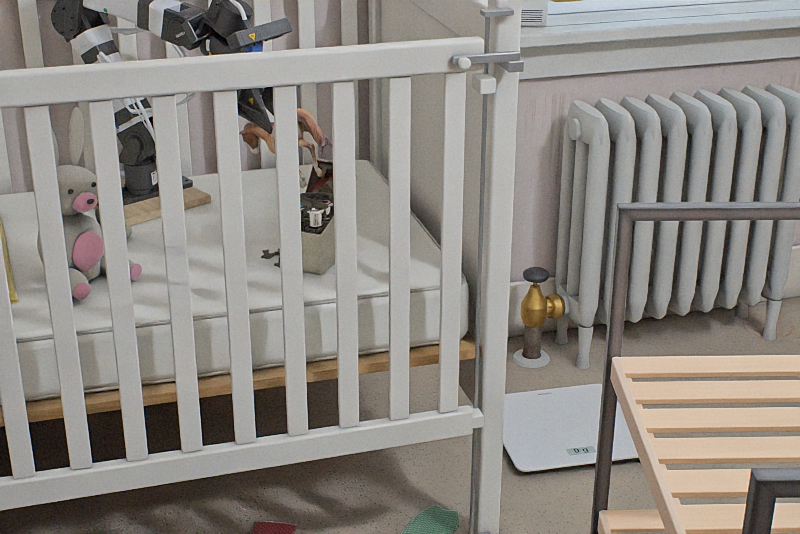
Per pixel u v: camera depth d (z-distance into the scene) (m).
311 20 2.532
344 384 2.005
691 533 0.811
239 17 2.124
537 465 2.483
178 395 1.925
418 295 2.059
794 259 3.200
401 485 2.459
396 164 1.872
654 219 0.975
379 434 2.057
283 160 1.817
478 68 1.840
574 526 2.336
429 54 1.808
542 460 2.499
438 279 2.083
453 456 2.555
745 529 0.647
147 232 2.266
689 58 2.862
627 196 2.730
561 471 2.505
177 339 1.885
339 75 1.781
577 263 2.847
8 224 2.300
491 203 1.989
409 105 1.839
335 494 2.430
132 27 2.432
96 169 1.740
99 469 1.931
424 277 2.089
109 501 2.406
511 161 1.968
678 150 2.720
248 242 2.225
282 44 2.585
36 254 2.173
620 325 1.014
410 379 2.849
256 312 1.987
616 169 2.707
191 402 1.936
